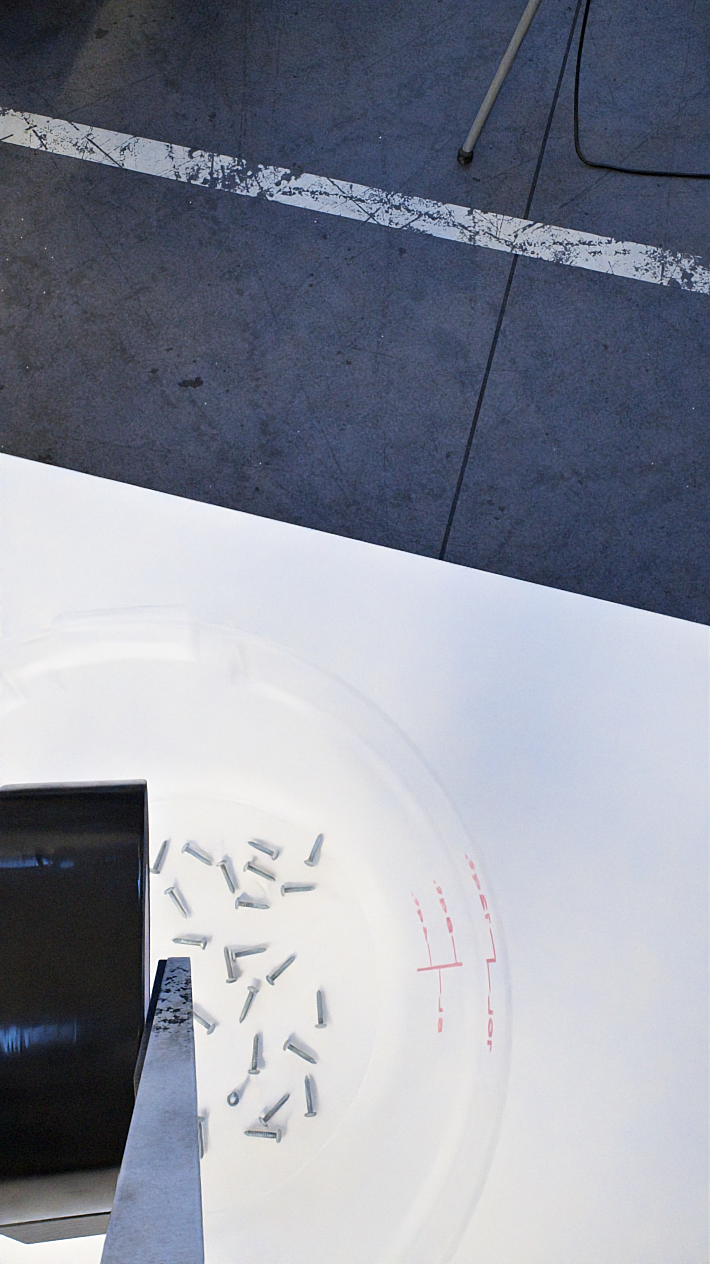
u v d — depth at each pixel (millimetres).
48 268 1662
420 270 1671
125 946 201
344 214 1710
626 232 1704
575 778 622
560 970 582
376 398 1582
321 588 665
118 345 1611
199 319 1631
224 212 1709
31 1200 202
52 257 1670
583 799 617
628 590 1471
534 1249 533
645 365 1610
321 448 1549
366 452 1547
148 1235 154
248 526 680
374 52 1843
